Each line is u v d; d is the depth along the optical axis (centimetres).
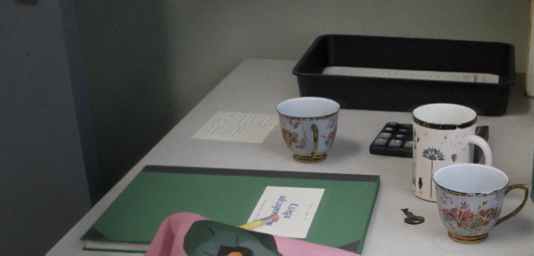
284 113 120.3
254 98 143.8
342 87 137.9
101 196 154.3
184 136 127.6
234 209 103.2
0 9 138.2
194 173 112.1
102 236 95.9
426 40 158.1
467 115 110.8
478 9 162.5
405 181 116.1
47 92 143.3
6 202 157.3
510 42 165.1
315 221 101.2
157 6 166.0
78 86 143.1
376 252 98.4
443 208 98.7
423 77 155.4
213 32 167.8
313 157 119.9
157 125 178.1
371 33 166.0
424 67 160.0
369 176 113.2
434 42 158.2
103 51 171.1
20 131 148.7
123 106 176.5
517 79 158.5
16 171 153.2
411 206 109.3
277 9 164.9
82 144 146.7
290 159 121.3
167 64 171.6
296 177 112.1
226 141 126.4
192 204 103.9
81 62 142.7
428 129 105.8
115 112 177.3
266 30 167.0
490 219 98.9
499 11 162.4
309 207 104.4
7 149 151.4
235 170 113.4
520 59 166.5
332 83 137.6
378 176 113.4
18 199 156.2
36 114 146.1
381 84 137.3
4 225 160.2
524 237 103.0
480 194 95.8
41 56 140.3
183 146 124.1
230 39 168.3
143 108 176.5
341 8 164.0
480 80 155.1
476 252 99.3
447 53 158.8
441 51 158.8
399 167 120.2
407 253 98.4
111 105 176.6
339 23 165.4
